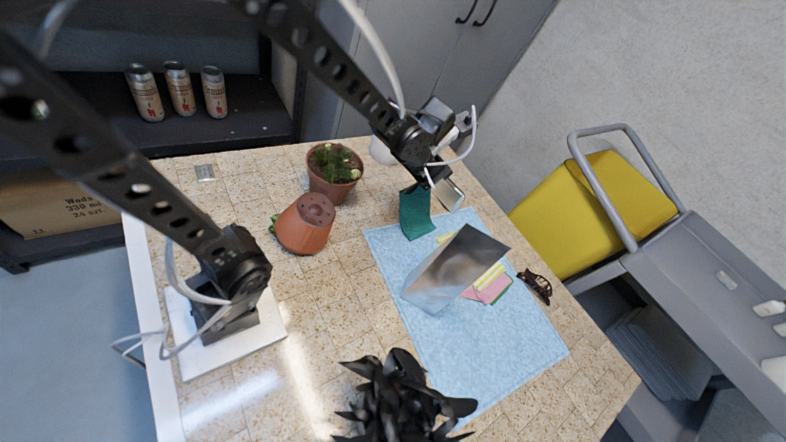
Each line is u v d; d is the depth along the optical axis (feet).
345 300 2.017
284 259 2.049
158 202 0.747
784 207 2.890
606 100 3.869
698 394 2.839
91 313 3.410
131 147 0.678
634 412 2.744
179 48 3.545
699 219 3.119
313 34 0.700
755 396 2.043
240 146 3.465
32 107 0.530
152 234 1.868
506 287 2.465
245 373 1.603
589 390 2.208
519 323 2.343
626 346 3.275
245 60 4.014
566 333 2.450
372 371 1.472
